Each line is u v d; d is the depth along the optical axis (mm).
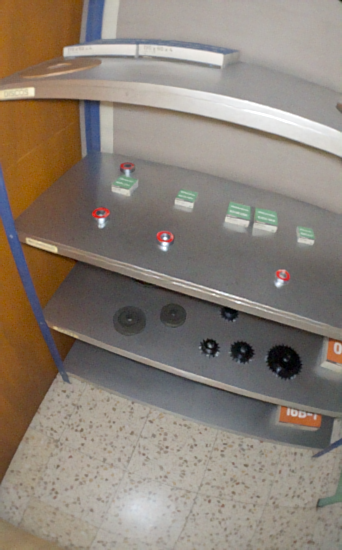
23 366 1059
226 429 1156
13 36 473
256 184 925
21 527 836
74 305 1042
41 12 496
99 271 1151
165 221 776
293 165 839
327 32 500
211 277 664
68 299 1057
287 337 1017
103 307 1047
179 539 908
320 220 844
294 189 890
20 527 835
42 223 743
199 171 960
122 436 1215
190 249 716
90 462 1123
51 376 1315
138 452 1174
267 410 1209
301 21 508
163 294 1103
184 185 894
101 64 505
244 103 374
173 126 880
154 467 1135
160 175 922
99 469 1107
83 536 874
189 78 436
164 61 543
